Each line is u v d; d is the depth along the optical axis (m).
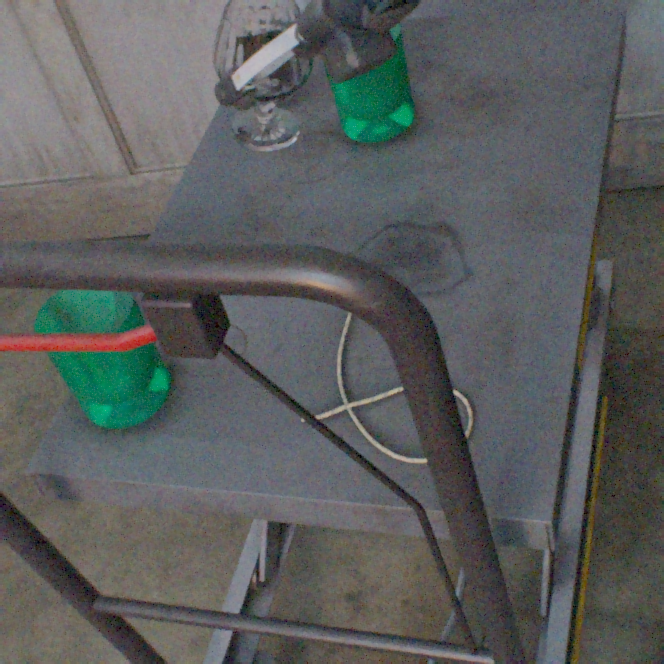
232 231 1.090
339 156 1.139
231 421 0.913
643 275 1.754
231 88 0.953
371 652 1.396
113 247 0.516
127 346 0.566
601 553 1.425
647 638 1.331
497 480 0.815
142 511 1.636
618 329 1.686
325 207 1.085
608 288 1.490
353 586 1.469
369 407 0.891
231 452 0.889
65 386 1.861
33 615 1.547
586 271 0.946
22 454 1.771
